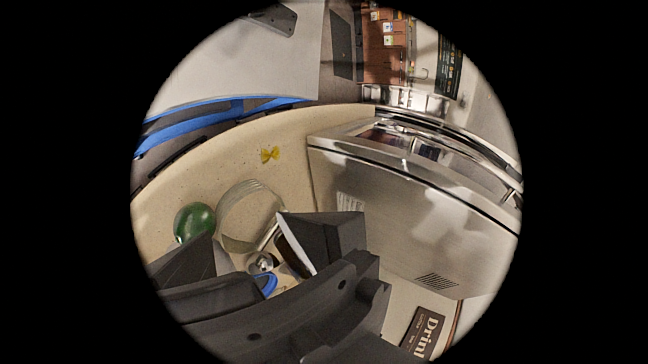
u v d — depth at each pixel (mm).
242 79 102
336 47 829
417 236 160
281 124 163
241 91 112
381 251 258
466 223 87
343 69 1142
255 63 98
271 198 210
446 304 246
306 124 203
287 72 147
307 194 299
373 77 1255
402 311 306
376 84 1365
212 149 97
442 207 107
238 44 58
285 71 143
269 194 203
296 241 77
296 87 181
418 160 113
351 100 1649
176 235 55
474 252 84
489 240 61
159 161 263
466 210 82
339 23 568
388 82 1184
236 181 141
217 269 88
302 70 165
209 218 93
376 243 252
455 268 122
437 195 106
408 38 511
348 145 155
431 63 757
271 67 121
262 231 218
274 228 204
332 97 1299
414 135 101
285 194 237
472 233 82
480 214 68
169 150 306
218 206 116
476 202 69
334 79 1148
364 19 526
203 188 102
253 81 116
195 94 62
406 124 348
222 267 98
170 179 61
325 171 219
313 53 152
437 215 117
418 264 193
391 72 1042
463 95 725
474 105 648
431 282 191
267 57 103
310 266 70
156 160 242
